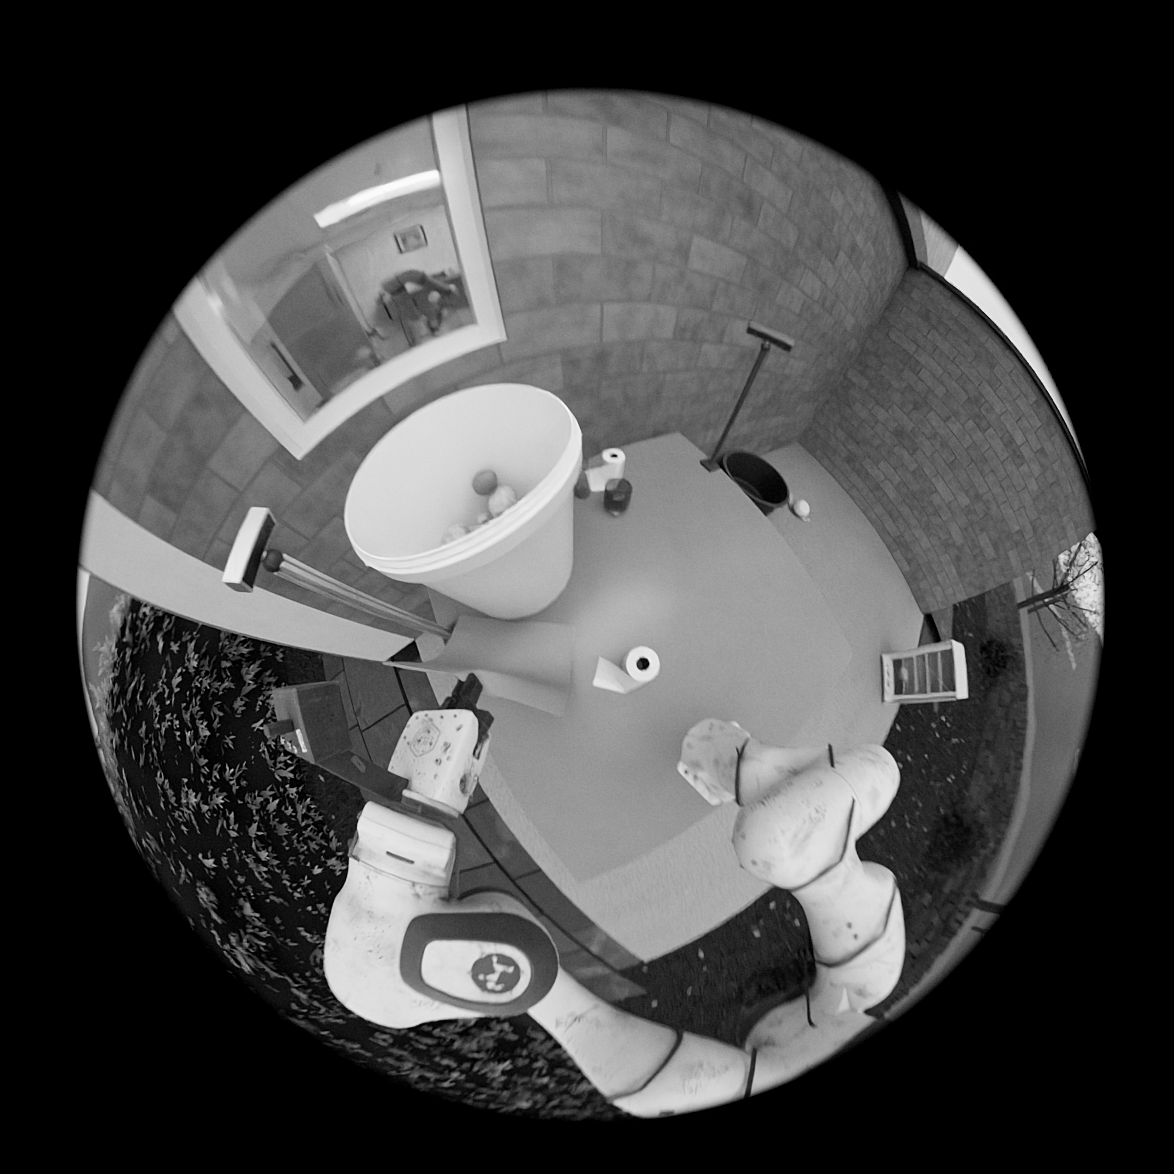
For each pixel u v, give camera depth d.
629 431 0.896
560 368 0.514
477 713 0.232
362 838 0.069
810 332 0.532
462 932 0.053
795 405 1.243
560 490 0.242
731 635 0.541
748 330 0.281
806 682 0.494
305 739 0.064
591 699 0.501
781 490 1.402
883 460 1.167
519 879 0.915
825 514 1.641
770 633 0.540
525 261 0.197
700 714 0.485
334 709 0.088
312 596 0.561
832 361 0.788
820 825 0.104
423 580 0.228
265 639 0.457
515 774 0.445
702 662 0.522
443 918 0.059
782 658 0.518
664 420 0.922
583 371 0.554
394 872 0.070
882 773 0.109
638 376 0.648
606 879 0.849
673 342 0.545
